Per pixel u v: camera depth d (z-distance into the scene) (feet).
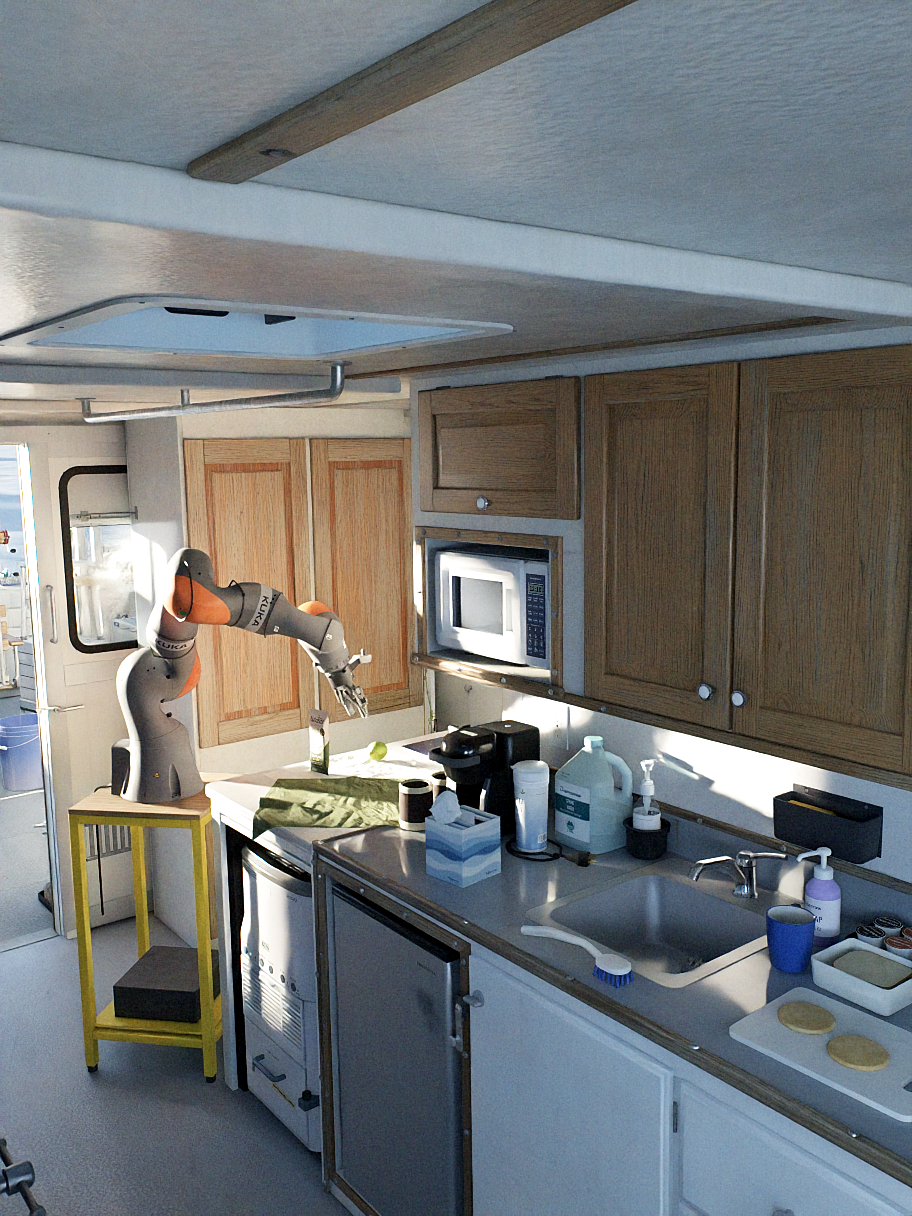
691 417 6.106
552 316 4.501
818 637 5.595
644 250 2.914
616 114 1.803
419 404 8.154
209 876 12.571
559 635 7.224
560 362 6.876
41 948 13.100
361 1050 7.960
